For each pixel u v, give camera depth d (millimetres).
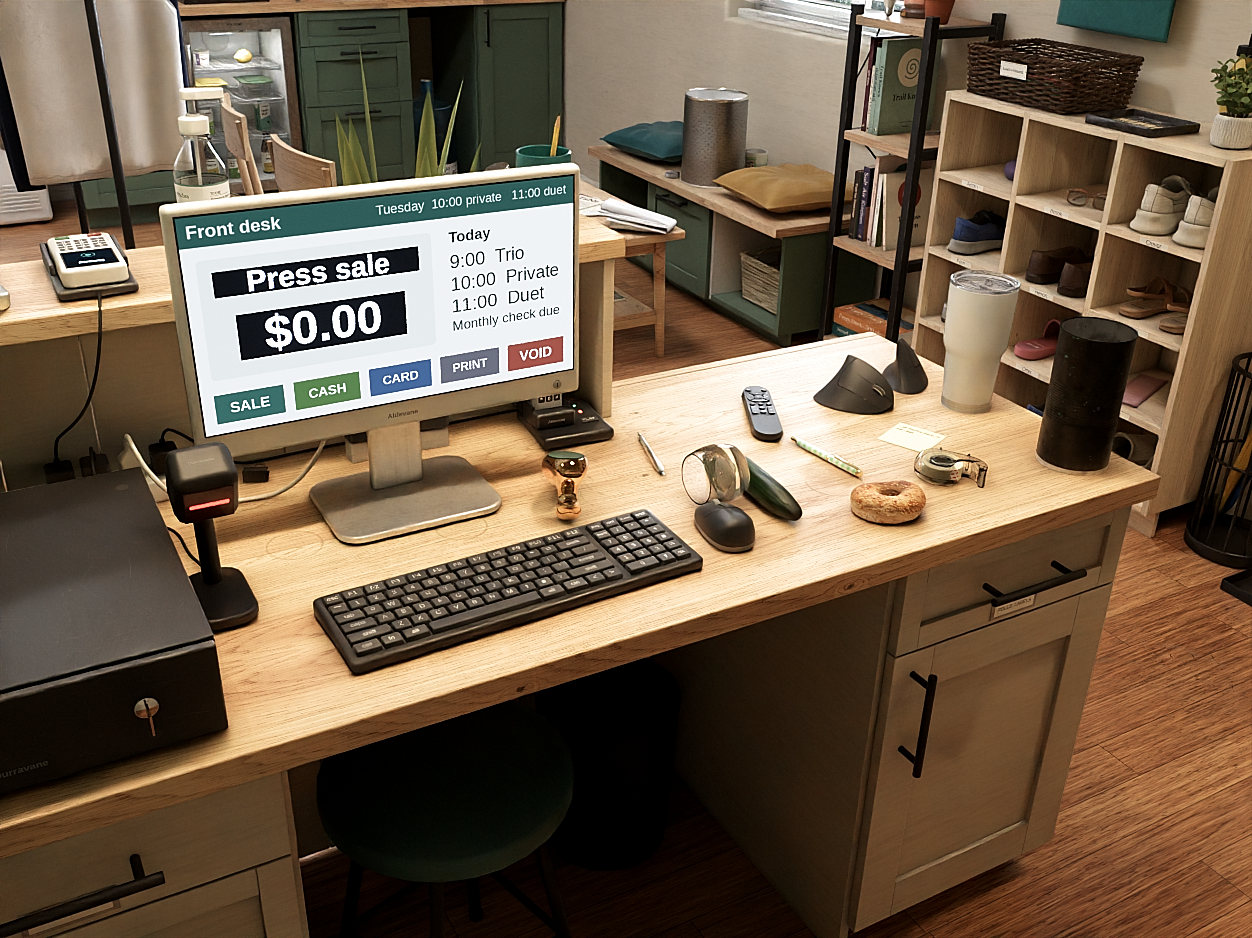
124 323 1440
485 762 1568
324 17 5345
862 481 1683
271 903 1270
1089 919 1978
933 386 1989
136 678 1103
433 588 1380
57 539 1283
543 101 6016
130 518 1326
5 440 1532
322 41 5382
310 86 5436
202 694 1143
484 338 1544
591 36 5707
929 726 1738
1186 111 3089
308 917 1945
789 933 1938
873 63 3698
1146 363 3256
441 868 1435
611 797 1960
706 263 4409
